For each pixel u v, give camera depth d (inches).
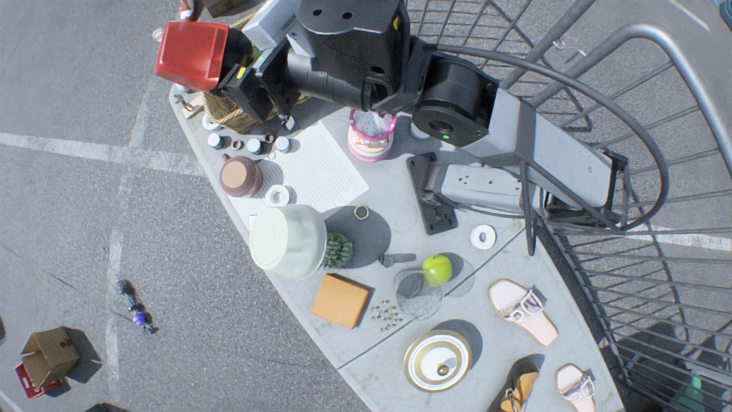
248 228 25.64
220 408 49.31
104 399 48.69
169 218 55.14
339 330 24.31
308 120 26.96
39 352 46.06
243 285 53.16
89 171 57.05
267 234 19.01
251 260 53.82
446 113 8.47
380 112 11.01
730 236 51.25
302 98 26.10
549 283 24.46
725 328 46.61
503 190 15.58
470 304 24.42
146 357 50.80
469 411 22.84
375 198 25.87
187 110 26.50
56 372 42.86
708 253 51.03
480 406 22.88
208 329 51.90
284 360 51.02
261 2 62.19
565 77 5.27
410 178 26.07
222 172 23.51
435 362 21.06
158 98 59.11
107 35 63.05
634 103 57.66
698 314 48.51
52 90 61.33
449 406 23.00
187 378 50.26
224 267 53.67
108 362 50.34
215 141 25.73
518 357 23.51
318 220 19.94
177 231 54.74
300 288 24.87
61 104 60.33
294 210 19.65
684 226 52.61
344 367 23.80
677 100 57.99
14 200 56.55
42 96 61.27
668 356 47.44
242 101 10.68
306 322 24.44
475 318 24.22
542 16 61.14
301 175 26.23
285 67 10.23
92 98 60.00
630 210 53.76
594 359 23.02
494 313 24.23
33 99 61.38
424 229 25.43
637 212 53.64
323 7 6.75
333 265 22.54
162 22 62.54
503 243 25.12
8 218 55.77
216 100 24.79
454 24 60.46
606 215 9.20
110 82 60.44
